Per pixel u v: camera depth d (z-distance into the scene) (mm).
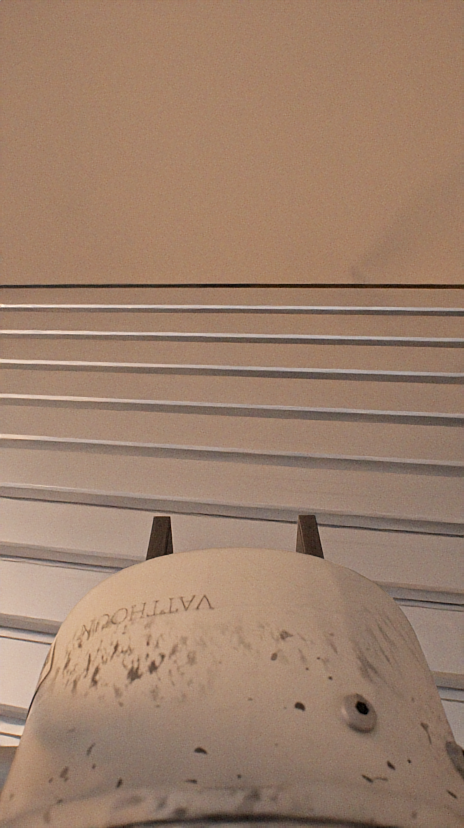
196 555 104
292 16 311
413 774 71
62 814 56
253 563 100
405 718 80
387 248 397
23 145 391
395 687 84
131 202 408
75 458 315
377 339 370
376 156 355
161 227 417
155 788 55
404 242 392
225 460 314
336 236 398
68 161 394
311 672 81
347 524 275
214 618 88
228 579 96
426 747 77
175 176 388
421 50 311
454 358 345
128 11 323
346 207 382
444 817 57
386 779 68
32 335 423
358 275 416
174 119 361
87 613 99
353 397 328
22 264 463
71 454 318
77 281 466
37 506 292
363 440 302
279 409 330
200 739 71
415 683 88
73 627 99
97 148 384
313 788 55
